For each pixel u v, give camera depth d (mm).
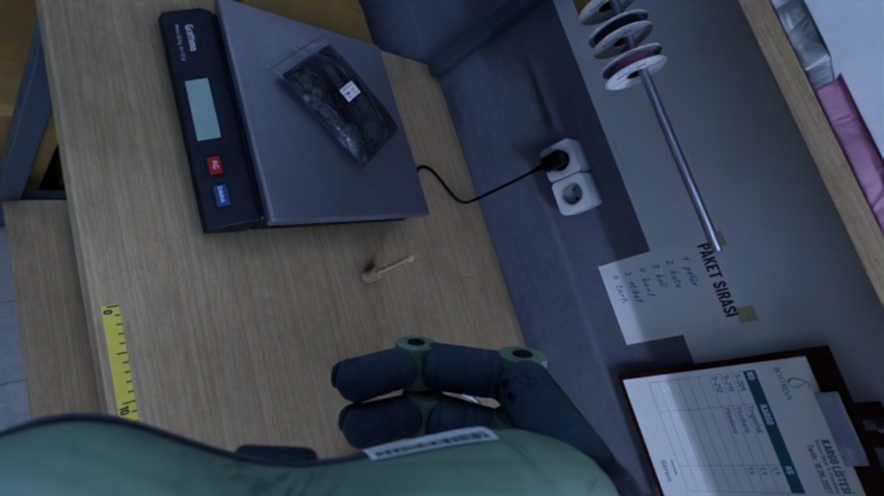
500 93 1011
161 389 500
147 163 569
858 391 656
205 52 624
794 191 690
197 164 587
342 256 729
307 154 654
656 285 823
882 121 624
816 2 661
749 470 726
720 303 760
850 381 661
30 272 1032
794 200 690
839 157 429
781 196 700
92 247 500
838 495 657
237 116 623
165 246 552
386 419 146
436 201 941
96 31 579
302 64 678
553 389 130
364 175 719
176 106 611
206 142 596
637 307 847
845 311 660
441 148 1015
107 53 580
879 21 621
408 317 783
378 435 144
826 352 657
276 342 607
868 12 627
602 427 905
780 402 695
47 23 543
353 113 702
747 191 728
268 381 583
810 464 675
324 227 723
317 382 629
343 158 700
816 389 666
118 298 501
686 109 777
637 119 829
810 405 671
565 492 78
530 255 986
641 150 827
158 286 532
